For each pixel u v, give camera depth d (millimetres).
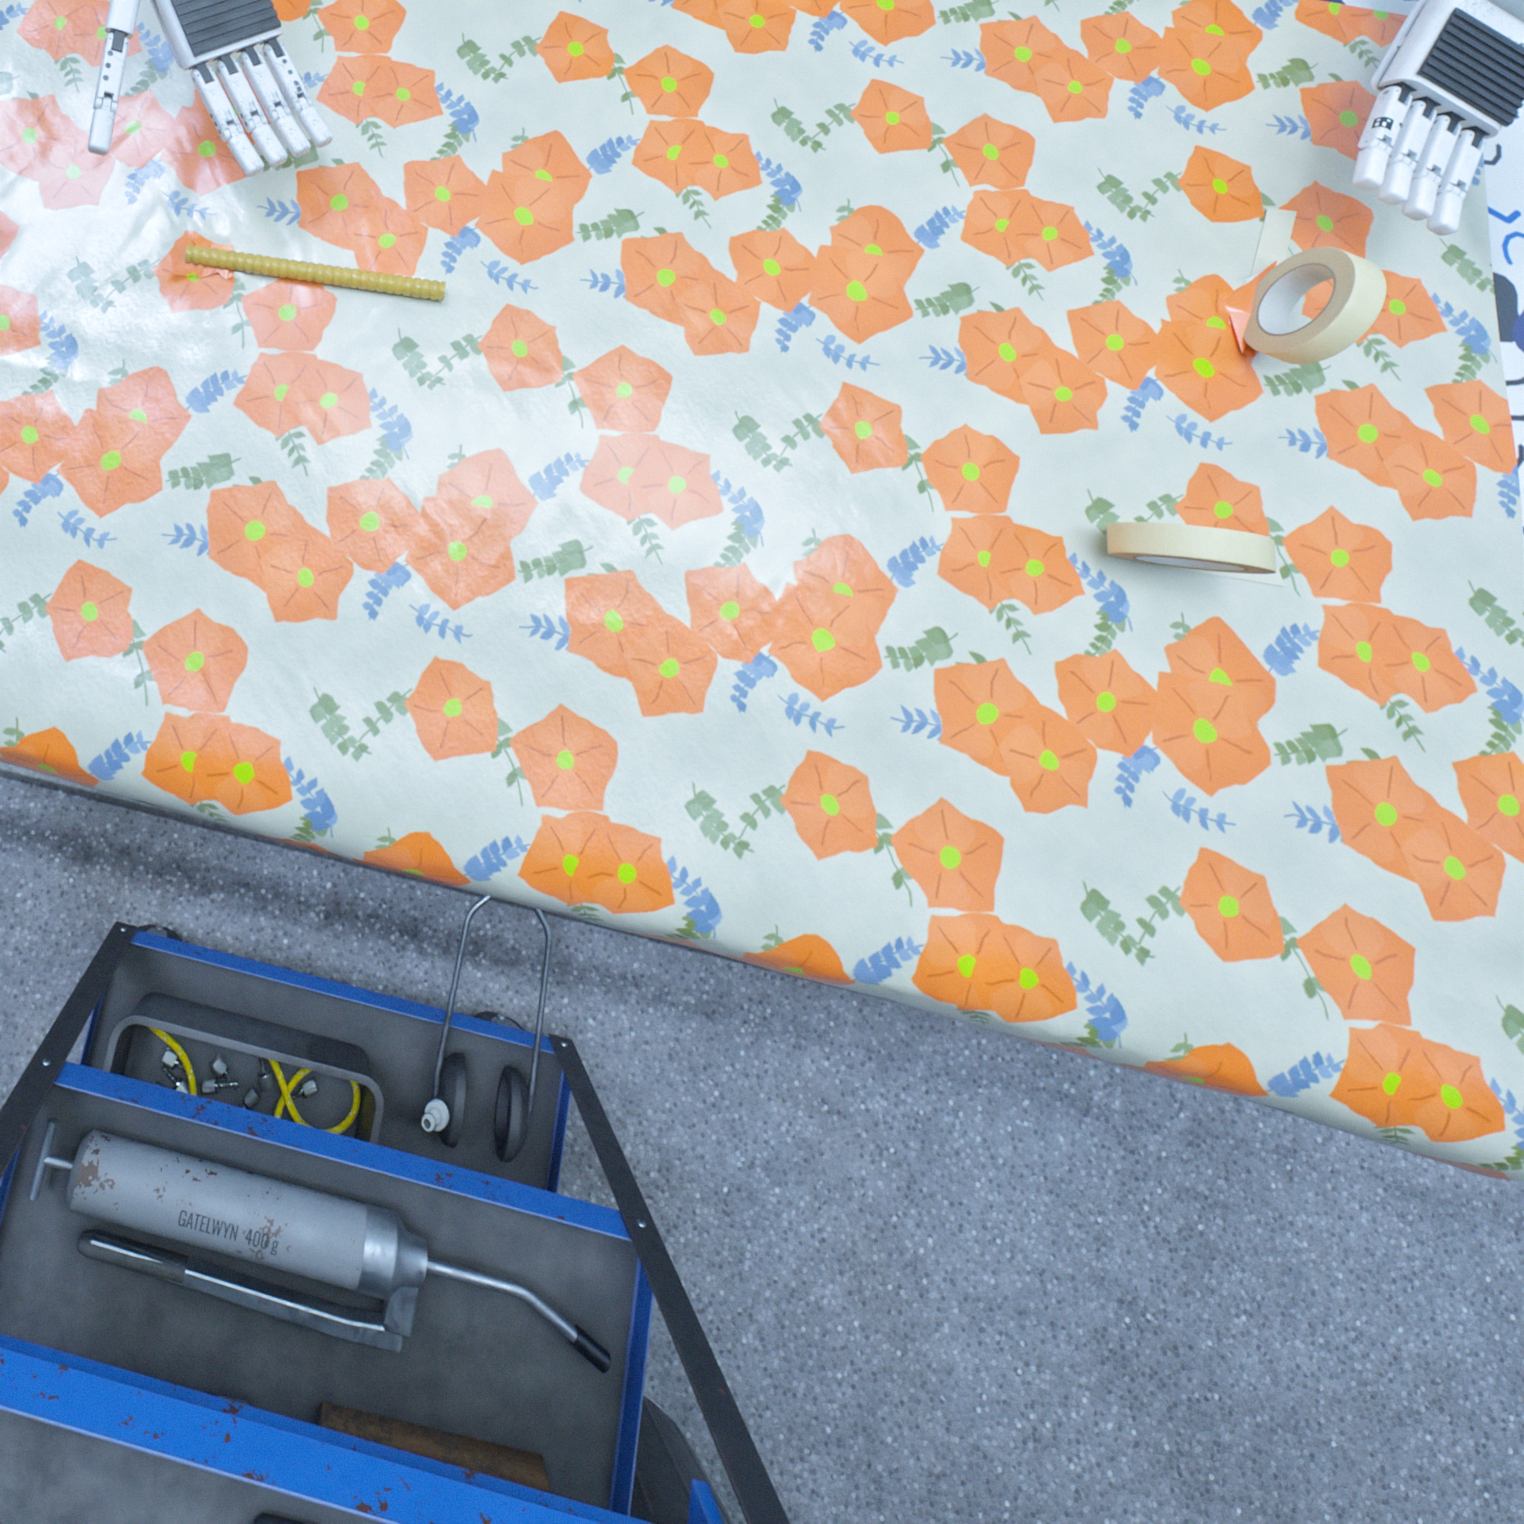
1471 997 617
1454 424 713
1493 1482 1173
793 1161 1263
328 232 759
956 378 725
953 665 673
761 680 671
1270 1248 1235
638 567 691
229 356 734
